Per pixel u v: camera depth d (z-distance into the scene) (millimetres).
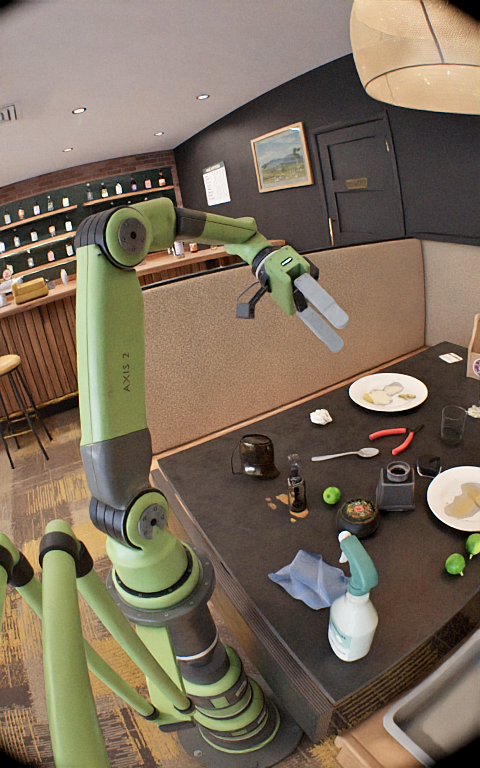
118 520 432
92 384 405
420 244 2111
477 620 1058
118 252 388
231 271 1661
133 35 1434
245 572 755
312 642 569
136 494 447
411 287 2159
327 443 1135
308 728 551
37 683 1060
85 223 396
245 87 2747
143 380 453
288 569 728
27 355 3129
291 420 1288
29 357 3142
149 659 267
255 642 657
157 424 1708
